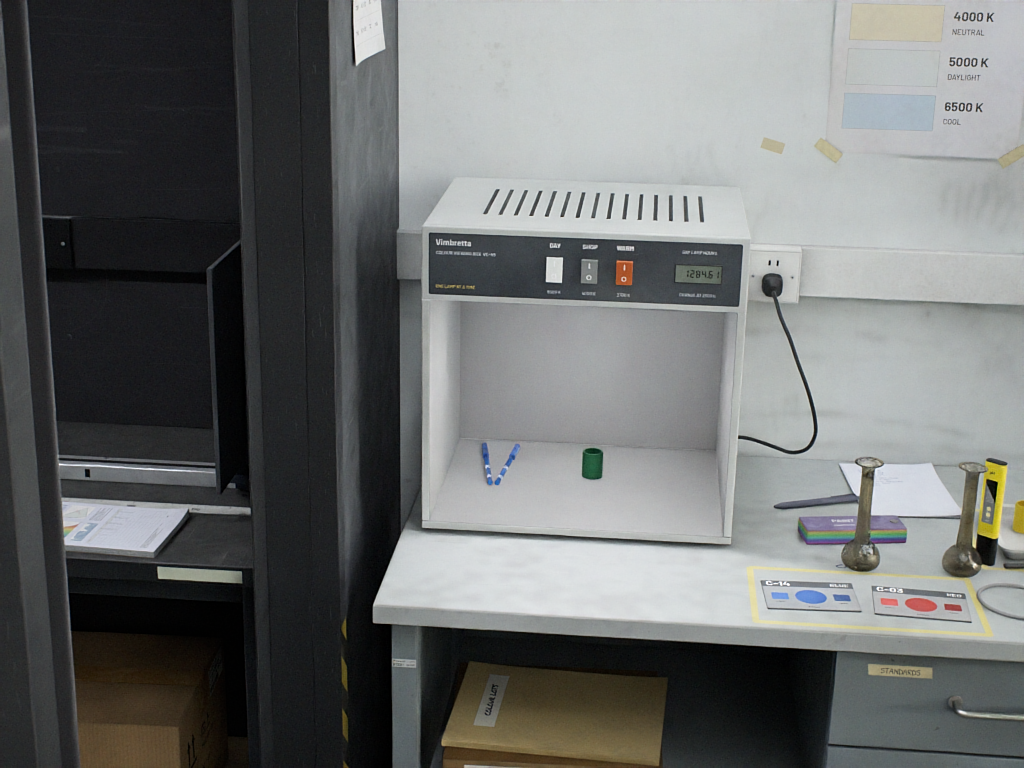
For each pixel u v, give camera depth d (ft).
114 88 8.390
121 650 8.712
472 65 8.195
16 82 3.804
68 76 8.394
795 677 8.329
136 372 8.887
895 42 7.948
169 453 8.522
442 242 7.116
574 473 8.169
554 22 8.086
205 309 8.730
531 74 8.180
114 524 7.527
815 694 7.396
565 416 8.533
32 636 3.503
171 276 8.689
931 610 6.859
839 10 7.925
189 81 8.340
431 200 8.439
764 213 8.290
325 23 6.338
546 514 7.651
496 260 7.118
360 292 7.440
